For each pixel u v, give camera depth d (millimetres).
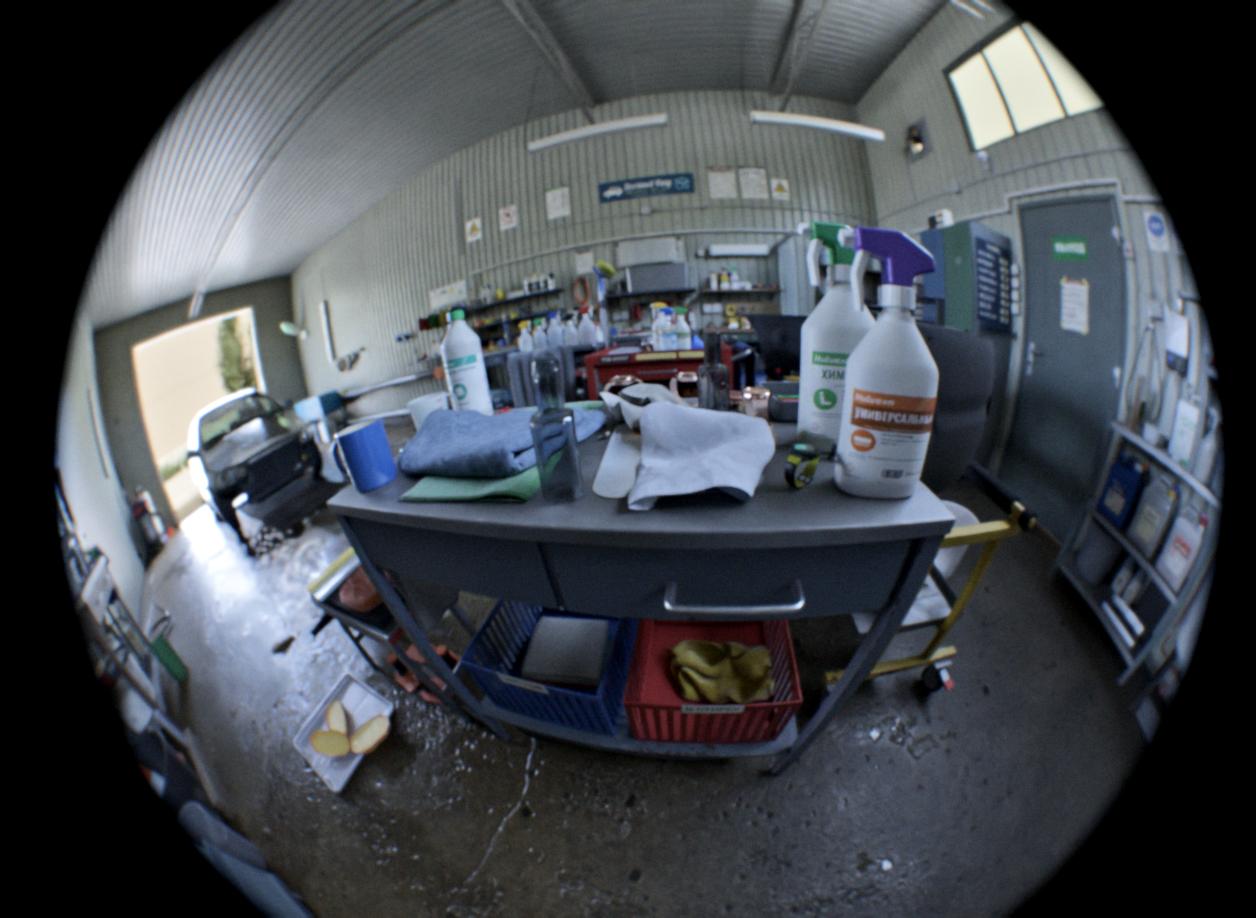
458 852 358
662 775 630
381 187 2856
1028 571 825
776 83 1834
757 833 433
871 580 269
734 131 2444
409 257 3590
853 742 592
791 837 397
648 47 1469
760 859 362
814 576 277
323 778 391
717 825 476
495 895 264
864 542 243
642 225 3161
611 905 282
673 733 539
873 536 239
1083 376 613
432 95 1500
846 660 854
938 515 226
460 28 749
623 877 359
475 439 418
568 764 665
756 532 255
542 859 392
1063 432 832
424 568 383
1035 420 1080
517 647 793
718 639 822
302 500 2356
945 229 1232
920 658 630
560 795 575
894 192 2043
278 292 3722
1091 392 567
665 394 500
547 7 788
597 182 2972
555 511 309
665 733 589
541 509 314
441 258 3579
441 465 378
